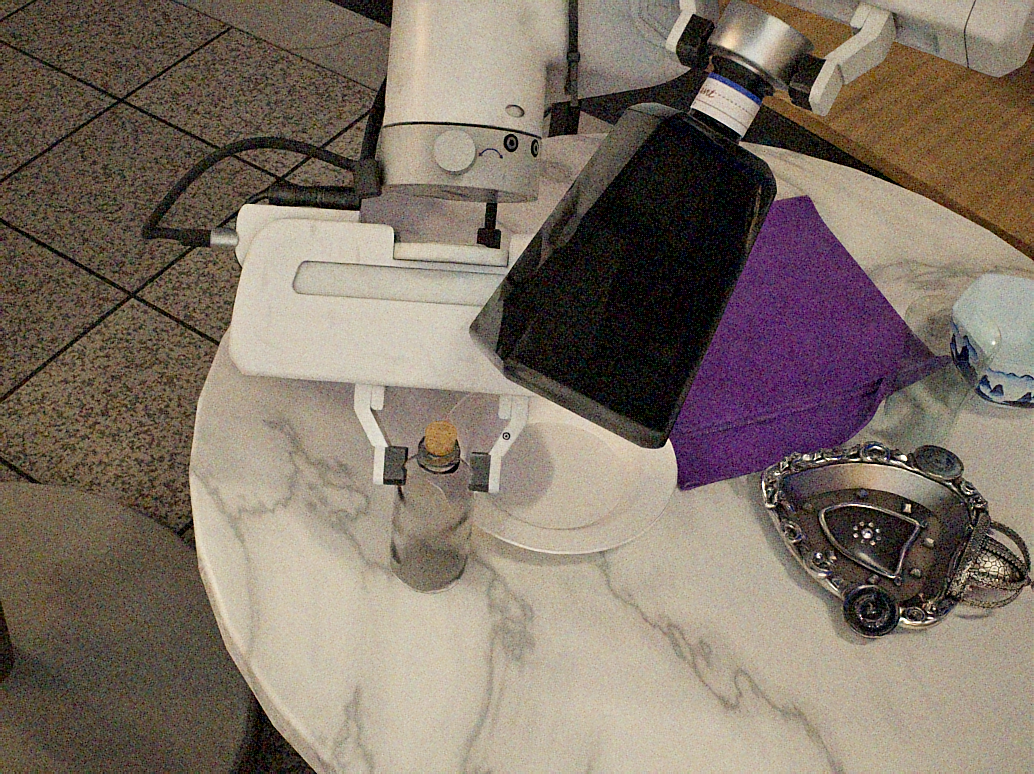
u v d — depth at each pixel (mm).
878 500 876
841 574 836
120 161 2168
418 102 718
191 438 1821
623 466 870
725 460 883
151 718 1472
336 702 750
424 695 758
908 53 1281
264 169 2184
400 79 726
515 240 732
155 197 2120
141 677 1499
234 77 2334
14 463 1765
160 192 2128
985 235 1061
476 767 732
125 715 1465
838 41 1282
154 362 1901
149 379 1880
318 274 736
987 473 901
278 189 746
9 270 1990
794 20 1297
